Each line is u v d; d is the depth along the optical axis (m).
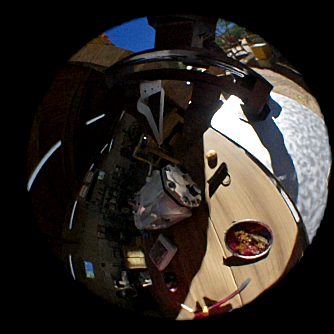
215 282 0.075
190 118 0.056
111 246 2.112
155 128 0.100
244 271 0.056
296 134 0.099
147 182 0.299
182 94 0.585
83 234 1.447
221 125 0.446
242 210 0.152
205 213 0.225
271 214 0.093
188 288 0.095
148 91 0.061
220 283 0.064
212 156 0.266
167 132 1.079
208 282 0.086
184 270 0.161
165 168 0.223
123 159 6.806
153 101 0.087
